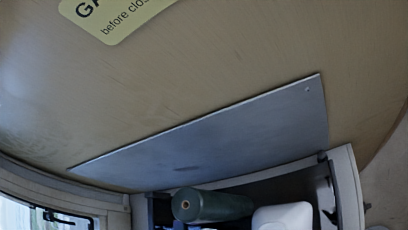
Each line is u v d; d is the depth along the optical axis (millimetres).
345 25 108
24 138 233
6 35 80
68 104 173
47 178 404
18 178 304
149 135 243
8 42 87
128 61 137
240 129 233
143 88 166
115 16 99
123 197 599
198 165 343
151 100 182
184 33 121
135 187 495
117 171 360
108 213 504
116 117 202
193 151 284
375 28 102
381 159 853
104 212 494
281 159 355
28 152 287
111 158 296
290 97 182
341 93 186
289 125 234
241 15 110
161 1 95
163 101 185
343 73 157
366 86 174
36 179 372
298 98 184
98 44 118
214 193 271
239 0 100
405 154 732
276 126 234
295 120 224
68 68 132
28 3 68
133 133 236
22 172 339
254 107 194
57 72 133
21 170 338
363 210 261
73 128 216
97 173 376
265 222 247
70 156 301
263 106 193
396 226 581
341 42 123
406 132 767
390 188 737
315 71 156
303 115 214
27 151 282
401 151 762
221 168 368
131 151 273
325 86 175
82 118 198
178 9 104
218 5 103
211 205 244
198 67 150
